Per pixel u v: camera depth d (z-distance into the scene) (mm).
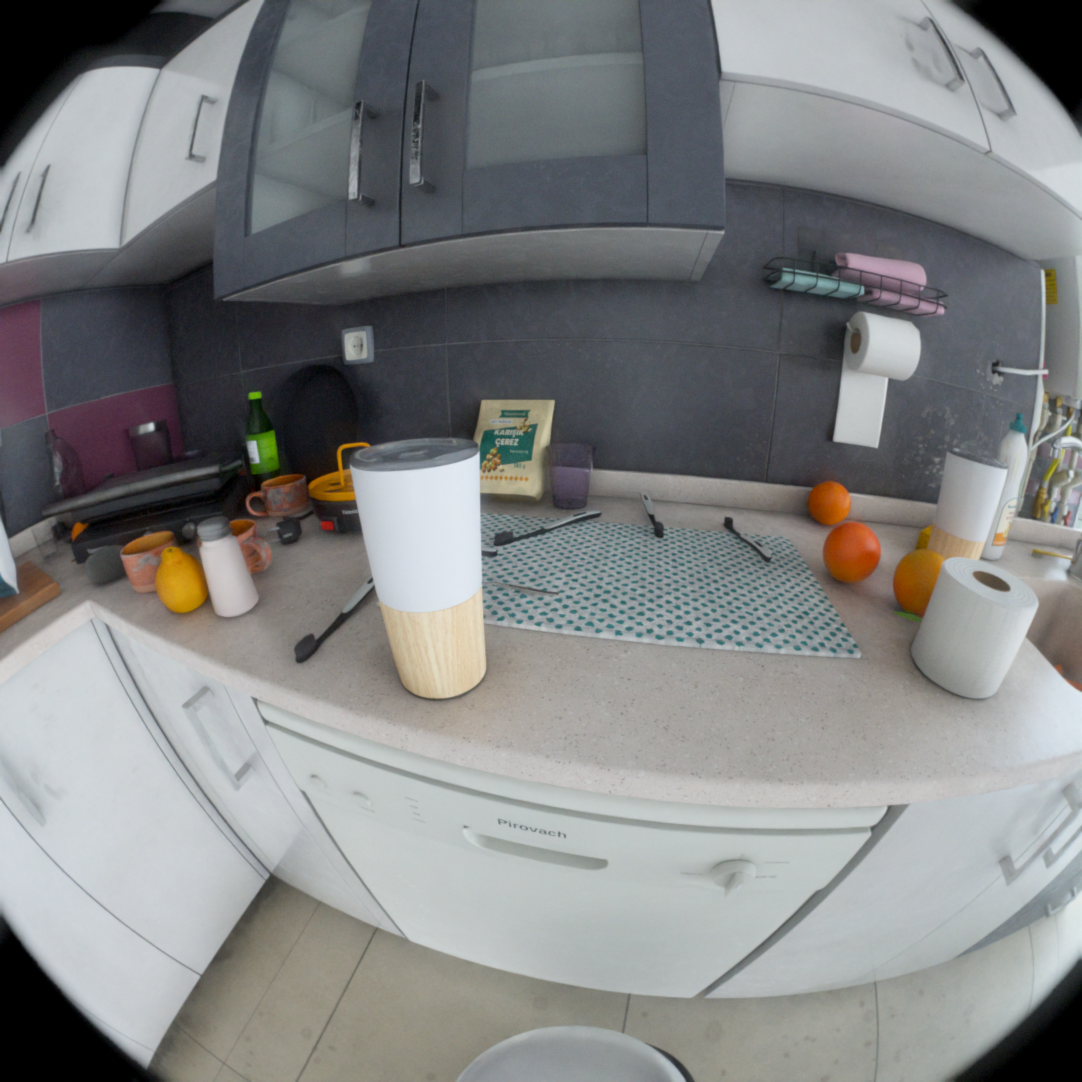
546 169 365
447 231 412
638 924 398
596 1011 593
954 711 272
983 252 463
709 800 259
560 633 414
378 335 798
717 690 334
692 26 252
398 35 300
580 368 748
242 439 976
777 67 256
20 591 365
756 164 486
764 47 246
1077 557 456
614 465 804
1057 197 186
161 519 563
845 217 531
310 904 766
